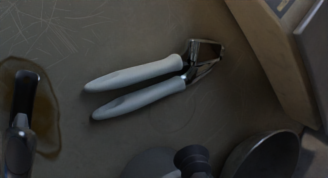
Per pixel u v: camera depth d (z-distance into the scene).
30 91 0.236
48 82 0.245
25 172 0.178
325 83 0.290
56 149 0.270
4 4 0.203
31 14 0.218
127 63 0.279
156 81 0.302
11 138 0.160
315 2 0.247
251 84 0.377
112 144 0.301
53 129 0.261
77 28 0.243
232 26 0.328
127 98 0.272
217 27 0.318
